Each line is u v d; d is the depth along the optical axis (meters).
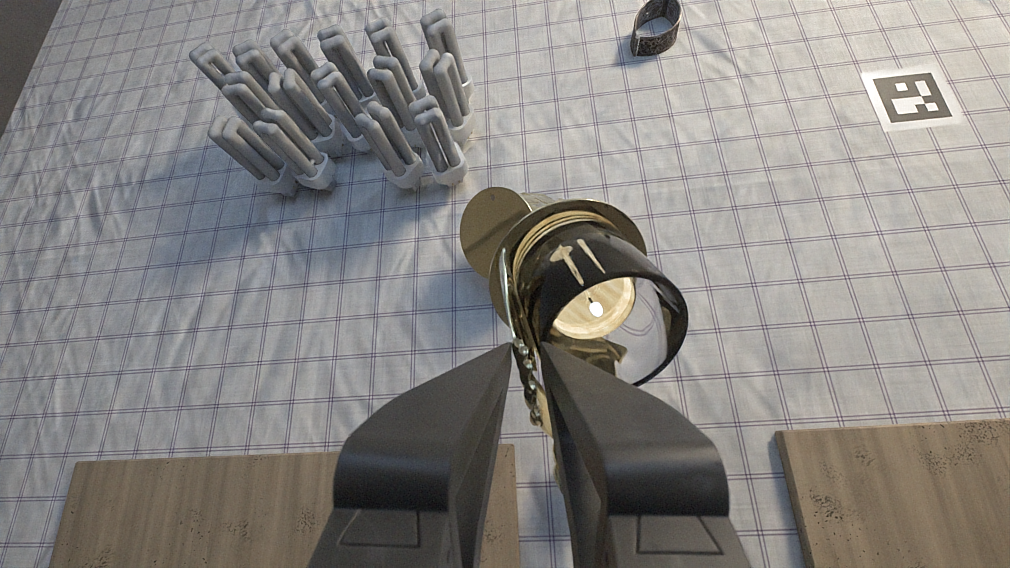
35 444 0.401
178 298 0.433
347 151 0.467
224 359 0.404
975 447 0.292
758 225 0.378
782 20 0.449
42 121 0.553
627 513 0.067
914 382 0.321
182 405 0.394
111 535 0.351
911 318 0.336
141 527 0.350
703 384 0.341
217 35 0.563
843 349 0.336
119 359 0.419
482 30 0.501
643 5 0.446
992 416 0.307
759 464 0.317
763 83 0.426
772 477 0.313
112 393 0.408
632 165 0.415
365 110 0.435
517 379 0.362
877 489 0.292
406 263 0.412
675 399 0.340
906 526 0.283
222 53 0.549
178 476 0.360
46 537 0.370
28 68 1.156
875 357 0.331
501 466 0.329
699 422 0.332
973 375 0.317
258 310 0.416
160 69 0.555
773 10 0.455
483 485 0.104
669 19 0.466
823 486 0.297
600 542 0.072
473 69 0.483
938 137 0.383
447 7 0.522
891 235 0.360
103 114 0.541
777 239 0.372
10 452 0.401
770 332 0.347
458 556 0.078
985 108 0.387
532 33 0.489
